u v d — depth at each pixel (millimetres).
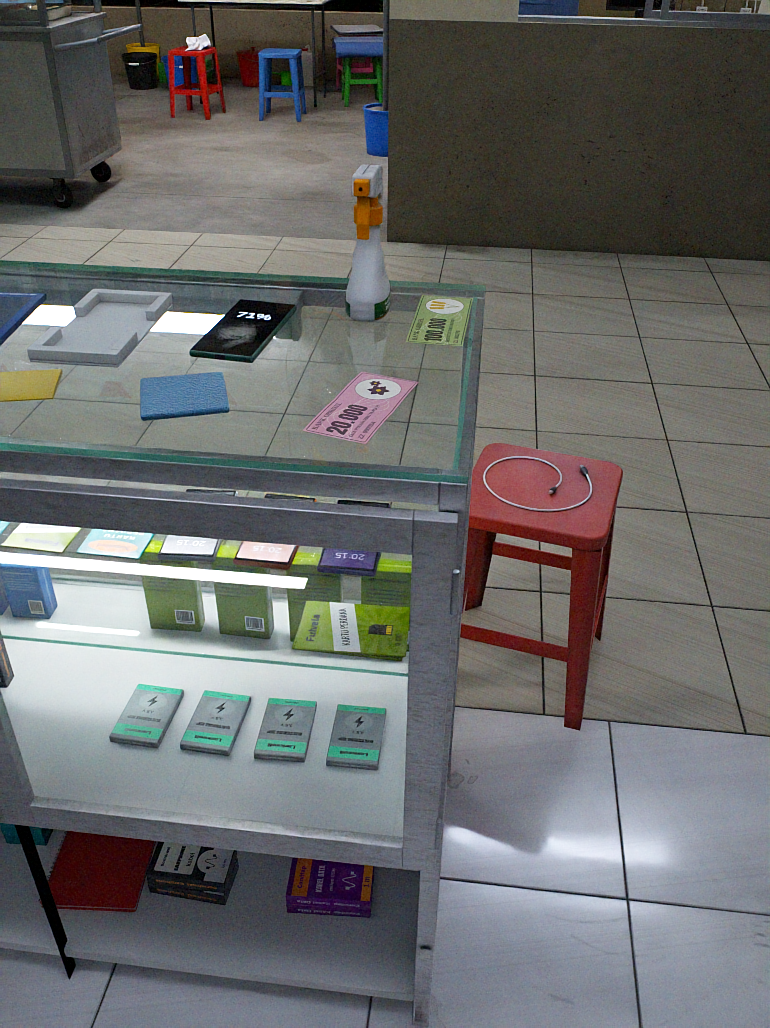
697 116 3901
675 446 2759
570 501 1676
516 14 3769
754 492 2548
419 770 987
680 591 2179
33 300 1103
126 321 1062
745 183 4028
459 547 836
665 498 2518
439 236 4326
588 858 1568
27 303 1095
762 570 2251
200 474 825
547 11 5213
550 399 3009
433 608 857
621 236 4223
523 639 1741
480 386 3083
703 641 2032
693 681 1927
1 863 1469
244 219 4649
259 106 6660
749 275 4038
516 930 1457
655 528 2398
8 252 4188
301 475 813
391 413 887
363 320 1073
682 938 1448
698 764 1741
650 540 2353
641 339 3431
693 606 2133
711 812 1649
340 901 1377
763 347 3383
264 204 4880
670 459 2695
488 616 2096
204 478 827
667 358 3291
